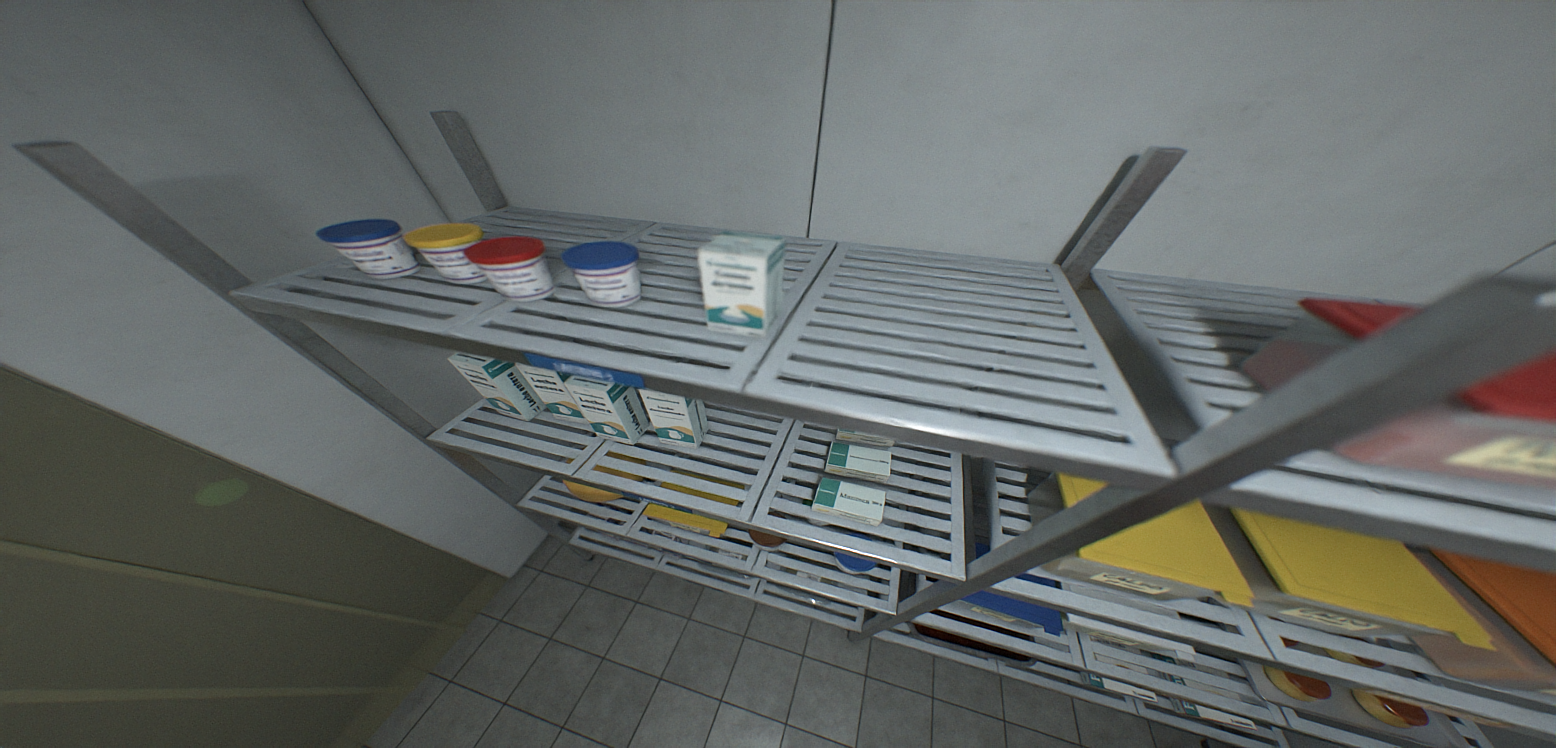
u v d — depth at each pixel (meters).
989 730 1.179
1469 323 0.171
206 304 0.628
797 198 0.664
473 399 1.127
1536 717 0.460
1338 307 0.320
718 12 0.503
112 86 0.505
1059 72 0.463
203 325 0.631
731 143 0.623
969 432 0.315
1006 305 0.491
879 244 0.688
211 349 0.646
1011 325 0.449
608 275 0.426
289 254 0.698
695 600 1.454
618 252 0.439
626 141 0.667
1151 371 0.738
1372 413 0.208
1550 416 0.224
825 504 0.633
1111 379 0.372
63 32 0.468
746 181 0.664
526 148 0.727
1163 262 0.590
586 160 0.714
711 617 1.410
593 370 0.391
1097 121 0.487
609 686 1.249
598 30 0.554
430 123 0.741
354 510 0.920
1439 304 0.182
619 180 0.727
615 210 0.781
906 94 0.517
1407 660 0.503
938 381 0.908
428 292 0.497
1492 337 0.168
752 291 0.371
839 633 1.376
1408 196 0.465
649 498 0.682
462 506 1.200
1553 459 0.250
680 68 0.563
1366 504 0.267
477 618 1.396
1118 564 0.488
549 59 0.600
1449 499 0.713
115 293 0.550
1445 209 0.465
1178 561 0.490
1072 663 0.798
